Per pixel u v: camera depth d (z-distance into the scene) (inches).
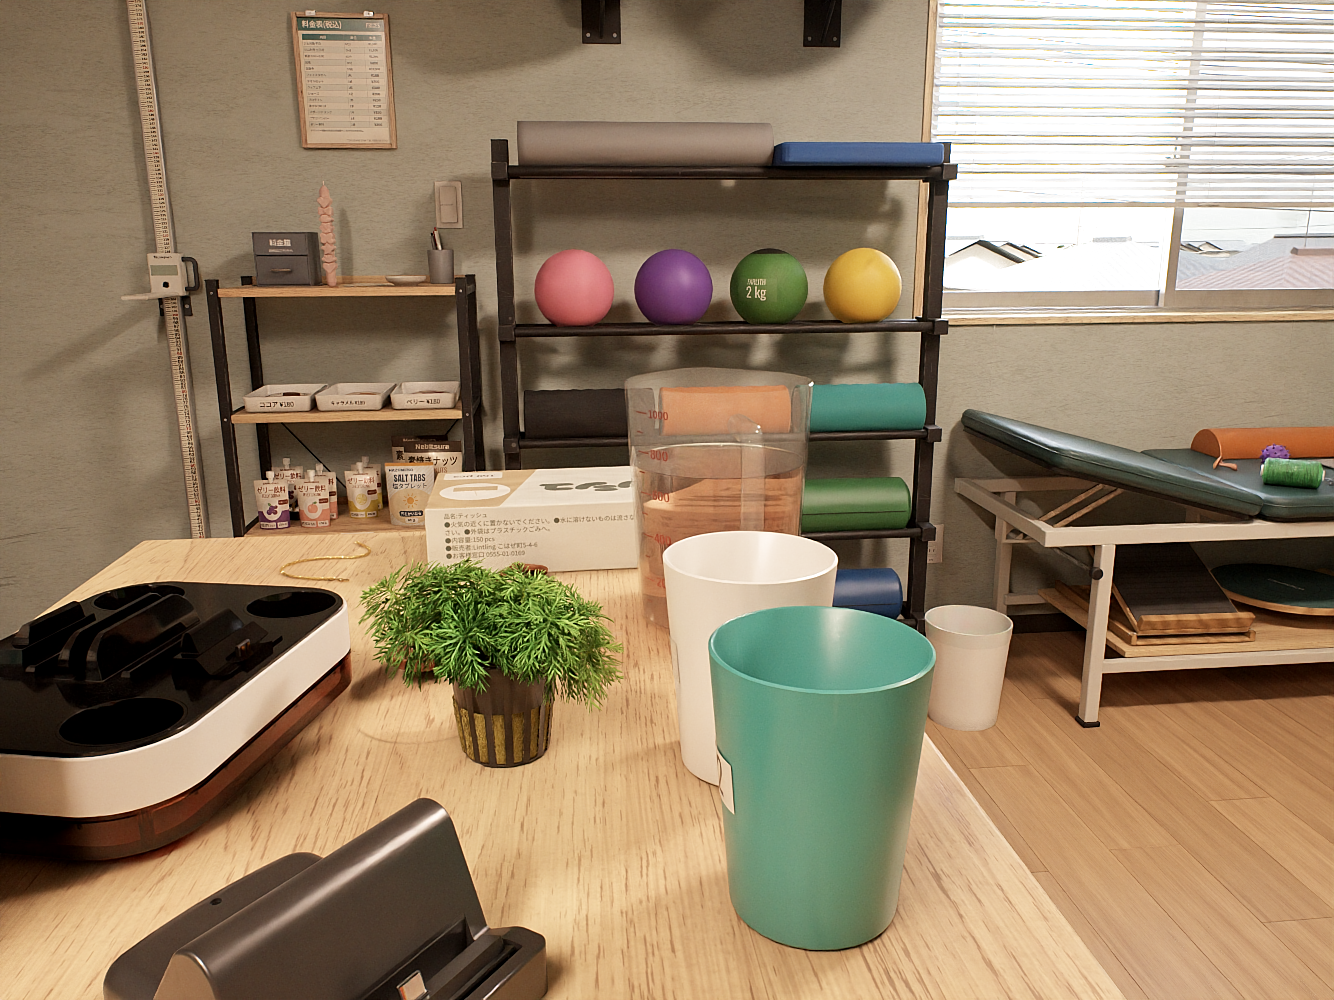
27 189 99.93
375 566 28.53
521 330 97.24
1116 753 93.91
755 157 95.61
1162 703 104.07
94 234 101.55
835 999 12.08
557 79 102.75
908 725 12.20
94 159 99.94
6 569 108.41
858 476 116.20
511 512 27.34
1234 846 79.35
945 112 106.45
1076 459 91.35
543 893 14.08
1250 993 63.81
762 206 107.90
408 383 106.39
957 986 12.28
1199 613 102.38
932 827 15.63
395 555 29.54
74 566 109.11
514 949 11.93
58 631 17.88
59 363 104.07
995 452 117.30
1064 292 118.60
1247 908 71.96
